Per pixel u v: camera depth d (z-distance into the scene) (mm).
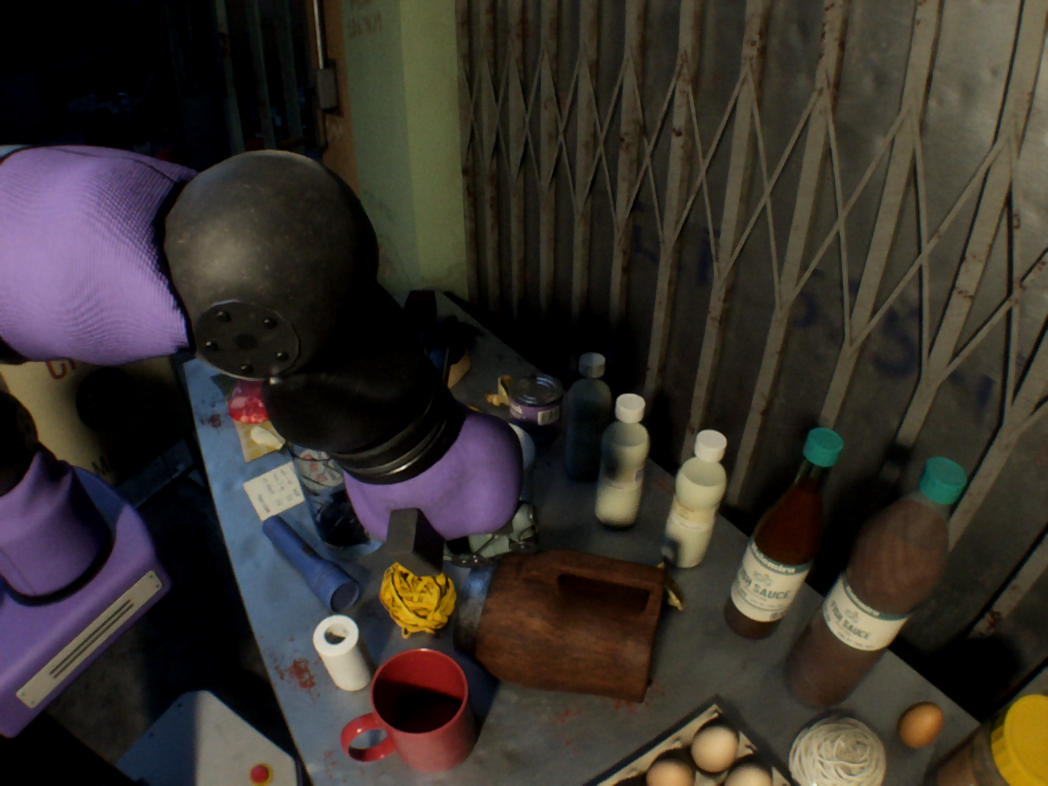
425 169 1253
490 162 1165
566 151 990
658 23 720
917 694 475
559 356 1235
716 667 531
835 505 737
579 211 976
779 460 805
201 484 1744
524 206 1161
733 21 624
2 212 125
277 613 581
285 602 594
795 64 581
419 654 459
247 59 5734
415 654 458
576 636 454
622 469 636
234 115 1618
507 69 1049
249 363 165
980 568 559
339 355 196
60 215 131
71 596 494
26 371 1051
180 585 1441
